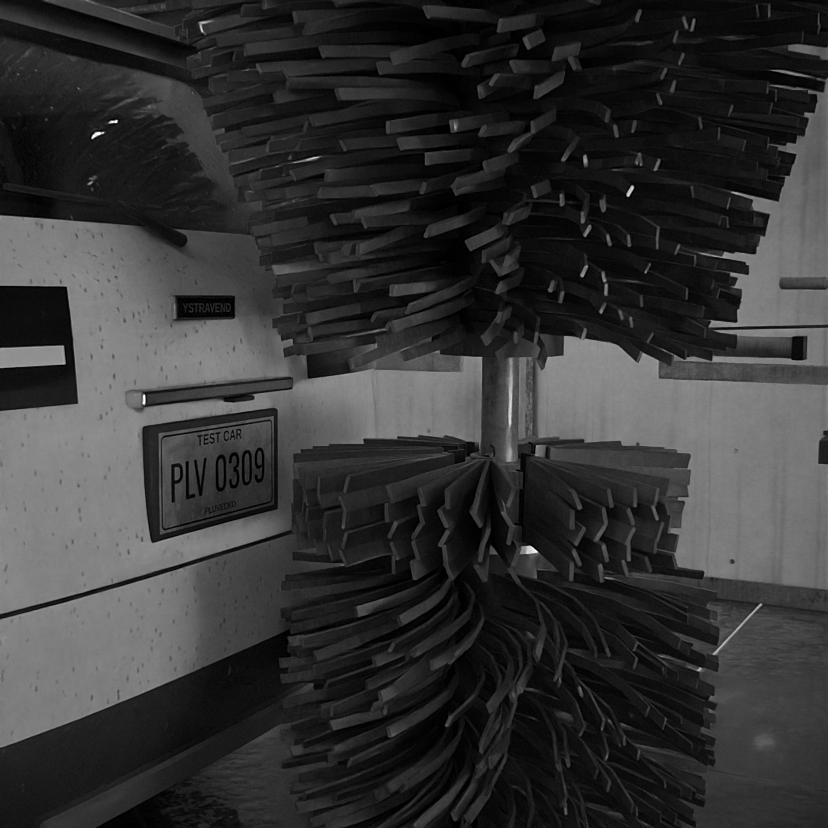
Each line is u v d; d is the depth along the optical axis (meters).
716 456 4.387
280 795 2.661
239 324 2.032
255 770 2.799
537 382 4.681
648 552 1.768
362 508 1.773
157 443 1.816
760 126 1.801
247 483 2.026
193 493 1.898
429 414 4.905
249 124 1.907
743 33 1.707
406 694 1.752
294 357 2.180
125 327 1.782
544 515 1.797
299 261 1.937
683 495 2.056
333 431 2.314
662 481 1.746
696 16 1.641
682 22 1.469
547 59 1.768
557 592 1.826
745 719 3.164
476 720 1.923
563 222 1.757
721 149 1.748
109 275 1.772
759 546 4.347
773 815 2.580
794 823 2.542
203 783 2.722
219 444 1.951
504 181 1.688
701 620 1.897
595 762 1.719
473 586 1.903
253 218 1.889
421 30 1.810
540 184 1.571
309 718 1.895
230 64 1.824
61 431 1.669
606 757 1.684
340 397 2.343
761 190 1.818
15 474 1.604
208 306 1.943
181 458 1.866
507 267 1.601
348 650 1.948
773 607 4.306
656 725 1.852
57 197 1.737
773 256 4.238
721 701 3.303
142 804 2.608
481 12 1.521
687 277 1.729
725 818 2.563
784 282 3.197
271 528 2.093
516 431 1.953
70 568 1.675
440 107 1.719
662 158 1.767
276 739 2.994
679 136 1.665
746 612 4.235
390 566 2.030
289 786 1.974
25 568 1.612
